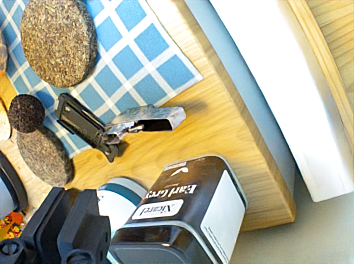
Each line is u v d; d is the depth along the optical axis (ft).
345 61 0.619
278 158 0.978
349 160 0.765
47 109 1.098
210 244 0.661
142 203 0.802
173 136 0.908
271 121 1.059
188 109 0.836
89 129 1.025
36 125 1.030
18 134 1.216
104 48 0.843
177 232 0.600
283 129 0.816
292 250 0.851
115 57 0.843
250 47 0.738
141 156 1.010
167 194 0.775
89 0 0.779
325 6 0.576
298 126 0.789
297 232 0.911
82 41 0.809
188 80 0.781
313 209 0.960
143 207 0.774
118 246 0.662
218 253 0.679
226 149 0.851
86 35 0.793
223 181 0.809
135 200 0.999
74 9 0.761
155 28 0.742
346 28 0.578
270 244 0.942
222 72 0.783
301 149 0.819
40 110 1.028
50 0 0.777
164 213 0.690
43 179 1.312
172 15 0.713
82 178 1.236
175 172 0.881
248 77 1.013
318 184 0.850
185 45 0.742
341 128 0.733
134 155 1.022
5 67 1.049
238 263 0.949
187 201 0.696
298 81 0.727
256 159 0.825
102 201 0.954
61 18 0.795
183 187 0.766
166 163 0.978
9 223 1.753
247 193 0.901
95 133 1.022
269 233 0.997
